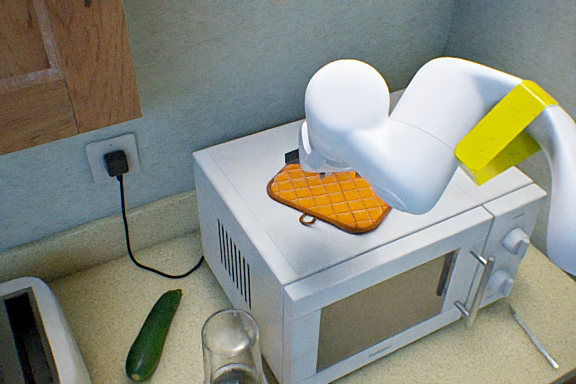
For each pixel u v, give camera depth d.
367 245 0.874
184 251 1.226
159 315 1.054
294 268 0.840
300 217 0.908
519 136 0.558
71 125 0.645
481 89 0.521
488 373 1.029
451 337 1.082
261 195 0.951
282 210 0.926
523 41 1.138
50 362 0.813
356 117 0.523
